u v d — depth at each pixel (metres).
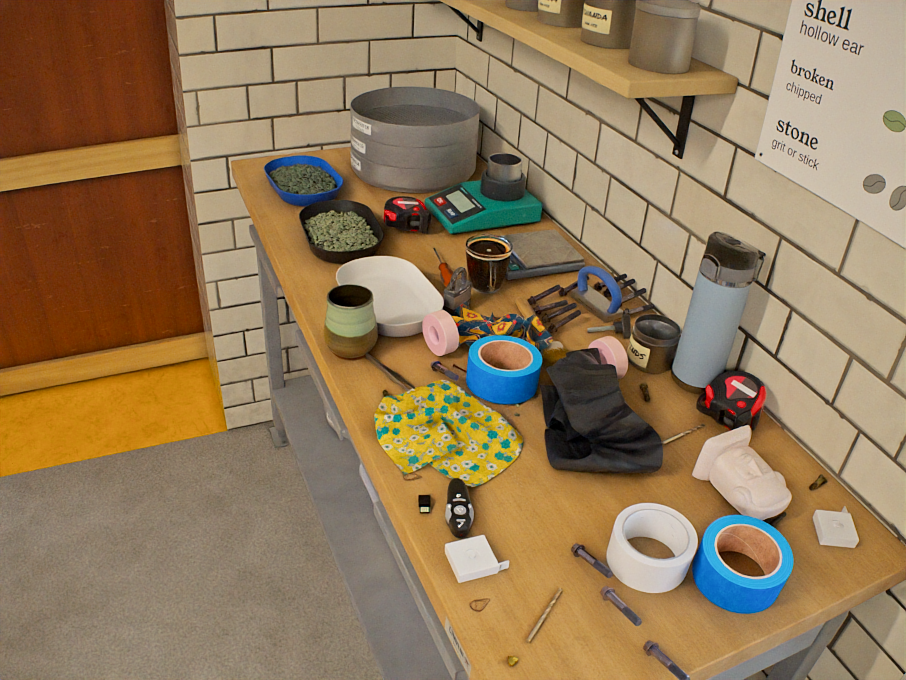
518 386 1.130
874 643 1.015
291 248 1.514
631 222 1.415
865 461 0.994
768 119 1.041
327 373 1.207
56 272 2.288
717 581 0.845
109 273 2.362
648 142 1.320
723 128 1.140
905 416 0.920
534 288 1.432
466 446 1.069
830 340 1.021
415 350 1.253
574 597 0.868
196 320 2.578
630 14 1.137
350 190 1.751
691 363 1.160
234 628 1.784
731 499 0.971
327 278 1.426
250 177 1.791
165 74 2.102
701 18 1.129
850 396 1.003
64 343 2.427
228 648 1.737
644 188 1.357
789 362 1.103
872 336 0.951
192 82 1.759
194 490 2.148
